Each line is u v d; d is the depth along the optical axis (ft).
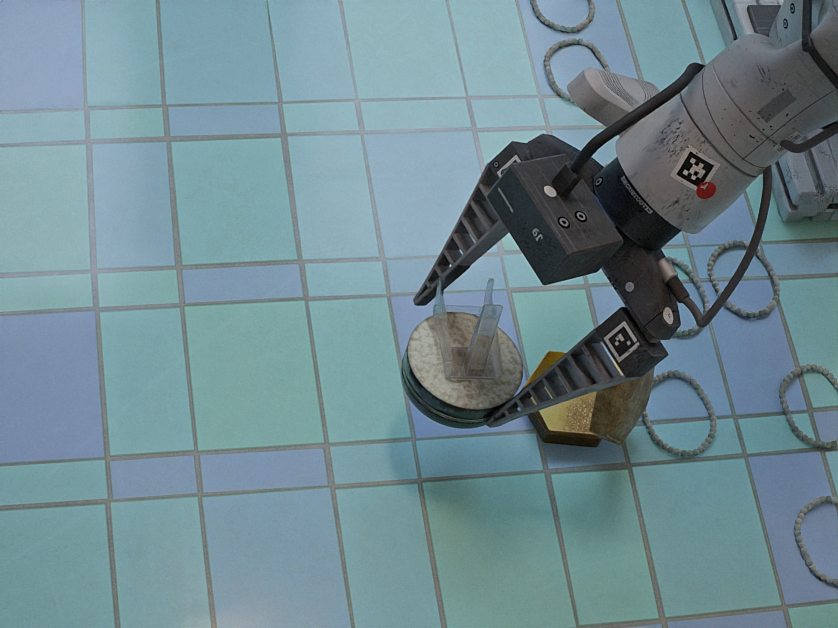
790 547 3.746
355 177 4.116
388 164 4.153
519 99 4.331
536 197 3.077
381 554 3.590
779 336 4.055
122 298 3.833
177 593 3.471
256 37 4.311
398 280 3.973
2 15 4.228
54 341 3.745
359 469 3.691
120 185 3.999
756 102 3.048
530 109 4.318
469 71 4.356
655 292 3.242
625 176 3.220
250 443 3.685
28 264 3.843
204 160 4.076
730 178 3.138
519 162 3.117
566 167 3.082
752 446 3.875
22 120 4.059
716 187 3.144
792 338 4.057
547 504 3.715
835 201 4.191
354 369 3.825
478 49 4.402
